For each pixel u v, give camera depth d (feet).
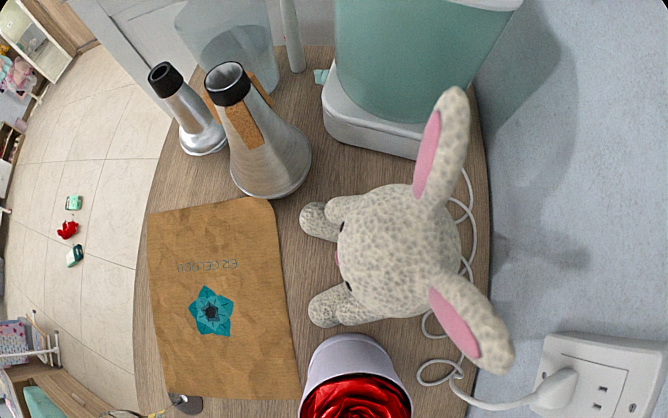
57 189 3.789
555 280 0.592
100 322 3.168
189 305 0.956
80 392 2.484
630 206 0.325
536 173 0.742
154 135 3.933
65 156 3.982
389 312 0.485
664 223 0.211
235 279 0.981
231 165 0.897
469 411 0.848
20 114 4.129
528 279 0.734
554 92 0.597
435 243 0.444
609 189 0.401
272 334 0.932
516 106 0.848
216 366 0.897
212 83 0.546
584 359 0.314
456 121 0.279
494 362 0.213
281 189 0.919
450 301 0.322
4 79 2.380
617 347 0.235
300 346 0.925
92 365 2.945
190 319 0.942
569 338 0.389
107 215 3.612
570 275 0.528
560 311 0.537
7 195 3.859
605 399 0.200
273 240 1.012
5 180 3.631
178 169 1.097
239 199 1.045
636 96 0.257
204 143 0.943
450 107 0.278
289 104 1.157
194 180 1.082
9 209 3.595
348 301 0.748
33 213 3.679
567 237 0.565
